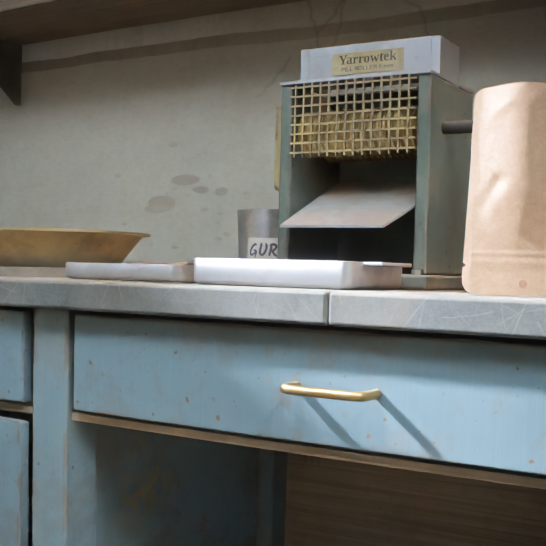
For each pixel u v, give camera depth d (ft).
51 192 6.480
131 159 6.075
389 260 4.265
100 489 4.197
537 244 2.905
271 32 5.455
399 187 4.107
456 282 3.845
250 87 5.553
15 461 3.936
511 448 2.820
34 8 5.577
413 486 4.959
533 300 2.686
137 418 3.624
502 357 2.824
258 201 5.558
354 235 4.356
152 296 3.442
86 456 3.958
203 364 3.438
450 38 4.859
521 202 2.886
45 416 3.907
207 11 5.582
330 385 3.153
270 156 5.499
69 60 6.339
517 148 2.864
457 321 2.807
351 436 3.118
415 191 3.998
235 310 3.245
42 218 6.538
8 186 6.712
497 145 2.918
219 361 3.398
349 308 3.004
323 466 5.255
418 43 3.808
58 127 6.419
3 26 6.019
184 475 4.725
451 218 3.902
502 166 2.908
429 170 3.679
